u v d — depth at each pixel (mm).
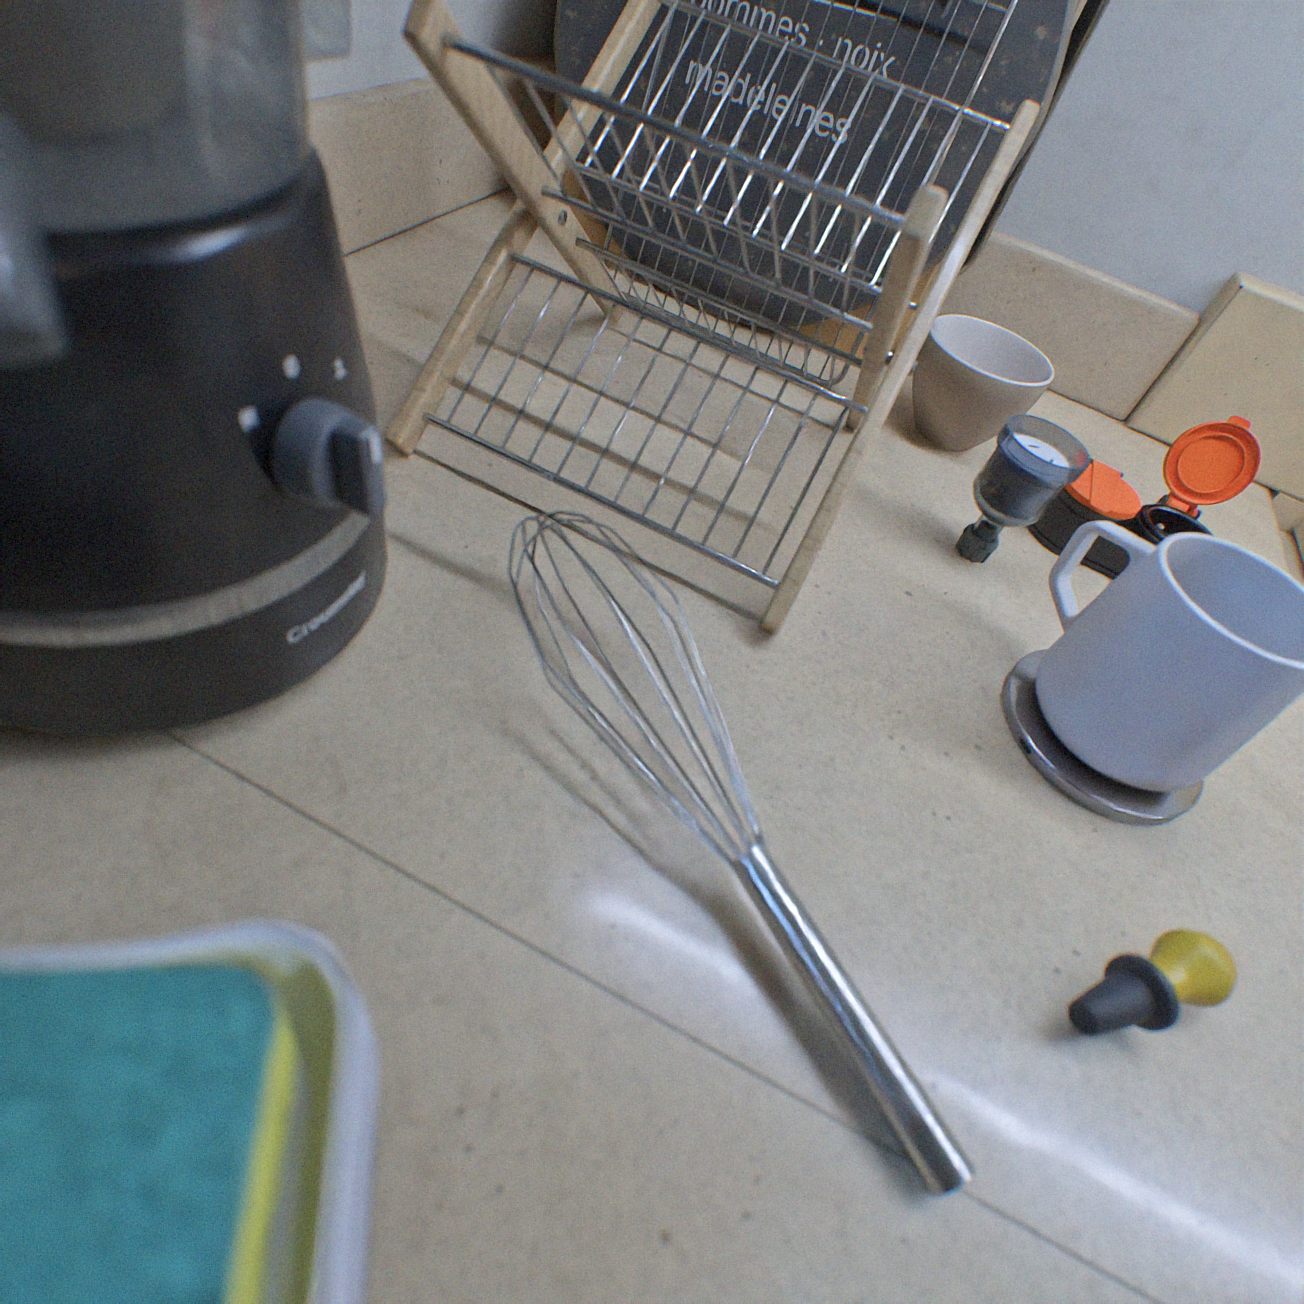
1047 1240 236
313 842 266
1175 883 338
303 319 217
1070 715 350
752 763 330
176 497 210
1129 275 596
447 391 457
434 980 246
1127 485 485
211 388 200
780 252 395
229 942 144
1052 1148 254
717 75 503
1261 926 333
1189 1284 237
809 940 258
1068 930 310
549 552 352
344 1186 124
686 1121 236
